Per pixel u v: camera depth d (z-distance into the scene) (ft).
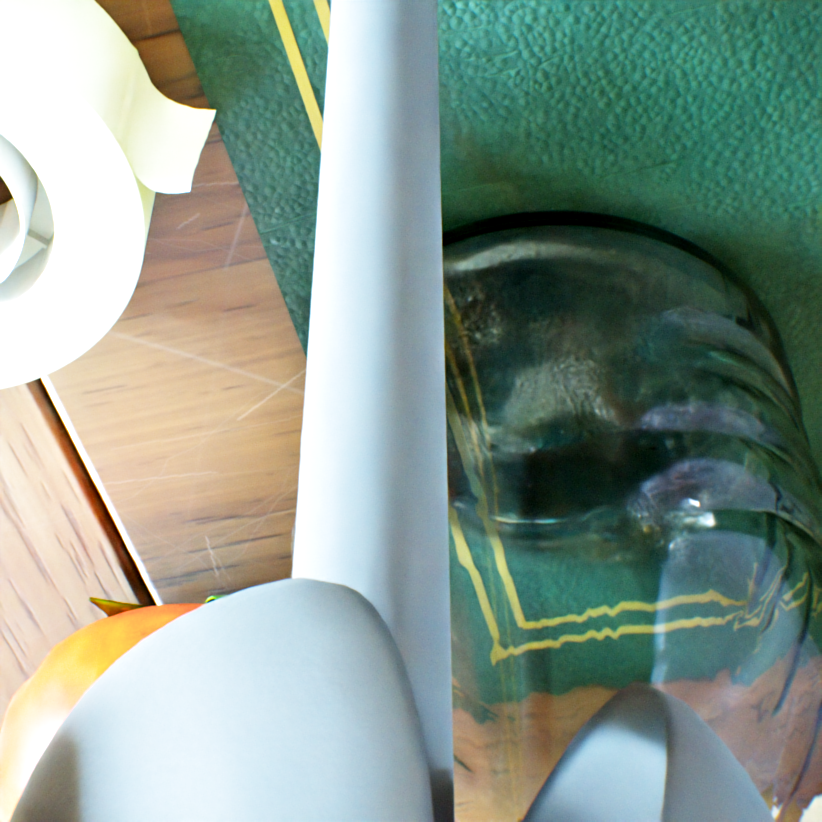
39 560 0.891
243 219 0.747
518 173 0.722
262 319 0.782
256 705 0.235
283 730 0.230
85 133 0.648
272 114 0.710
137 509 0.864
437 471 0.384
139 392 0.814
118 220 0.673
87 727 0.255
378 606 0.345
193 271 0.767
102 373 0.808
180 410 0.820
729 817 0.240
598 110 0.701
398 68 0.497
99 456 0.842
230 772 0.227
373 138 0.470
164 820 0.227
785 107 0.695
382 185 0.453
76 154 0.654
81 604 0.911
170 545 0.879
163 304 0.779
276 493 0.851
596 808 0.314
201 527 0.869
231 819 0.222
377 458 0.376
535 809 0.326
